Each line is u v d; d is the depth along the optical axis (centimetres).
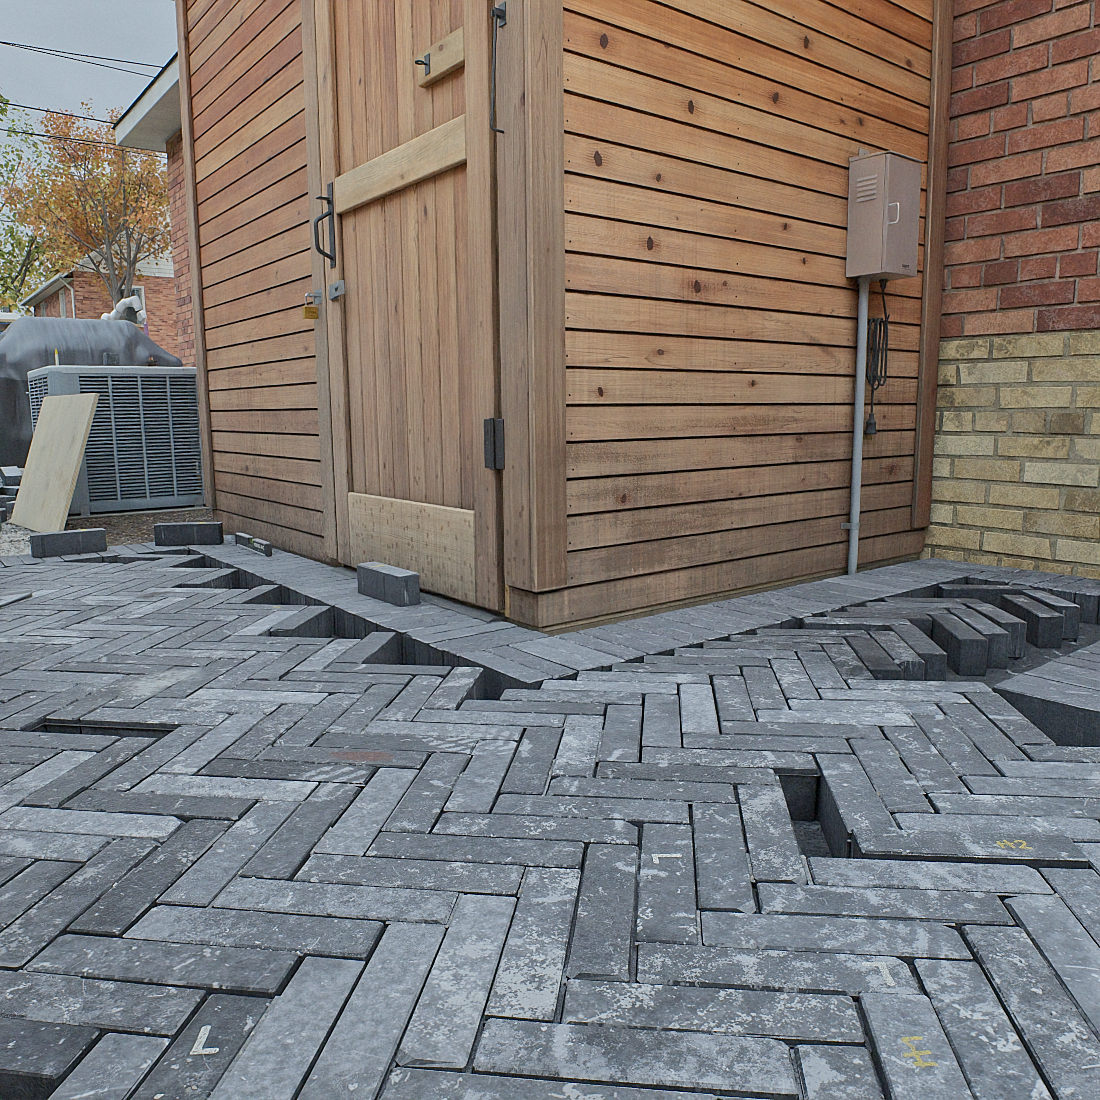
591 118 190.1
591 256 194.5
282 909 87.2
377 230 237.1
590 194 192.2
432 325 219.7
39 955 79.5
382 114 228.7
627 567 212.4
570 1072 65.2
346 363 259.1
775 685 157.0
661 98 201.4
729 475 231.0
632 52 194.7
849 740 130.8
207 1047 68.1
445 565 223.0
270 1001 73.7
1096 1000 72.0
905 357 275.5
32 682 161.9
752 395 232.8
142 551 315.8
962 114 269.8
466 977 76.6
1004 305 266.4
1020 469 268.3
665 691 154.0
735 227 221.4
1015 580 248.2
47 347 603.8
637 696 151.5
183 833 103.2
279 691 156.1
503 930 83.6
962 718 138.9
